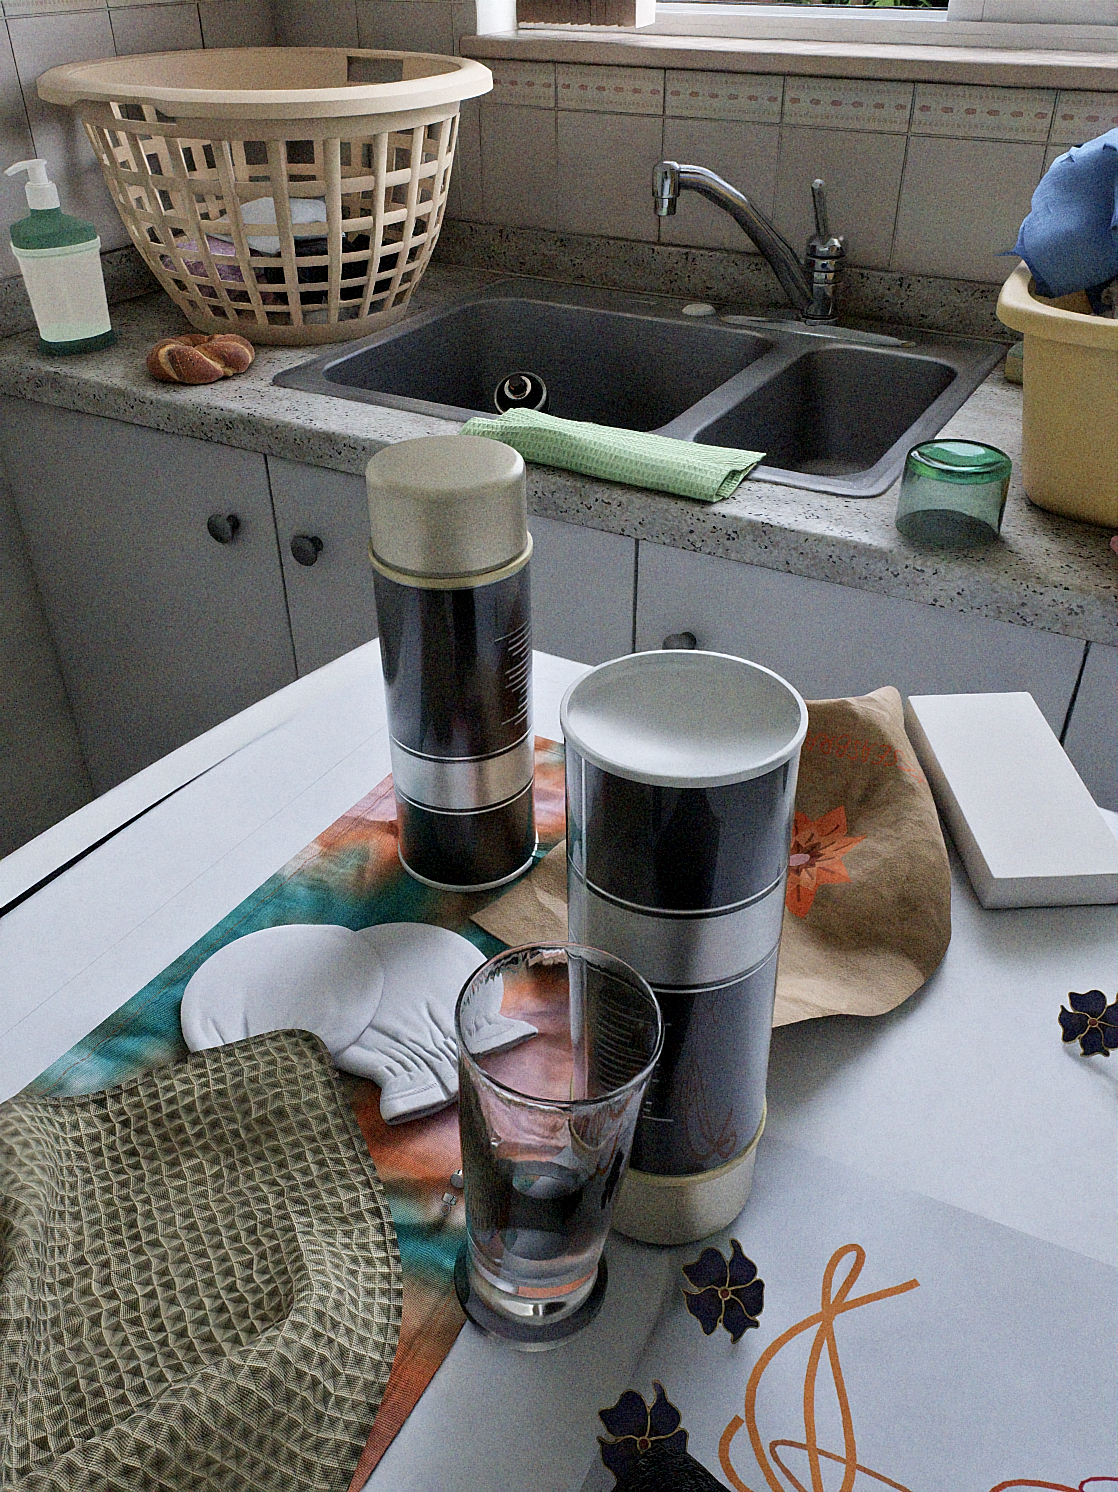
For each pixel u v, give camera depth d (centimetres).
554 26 163.4
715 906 33.2
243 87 158.0
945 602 97.9
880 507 105.1
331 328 143.4
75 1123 44.7
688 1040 35.9
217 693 155.3
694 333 151.1
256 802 62.6
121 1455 33.2
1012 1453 36.1
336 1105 45.4
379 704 70.3
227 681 153.1
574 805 33.7
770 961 36.1
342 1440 36.0
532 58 155.0
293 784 63.9
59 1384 37.6
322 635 140.3
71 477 148.4
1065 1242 41.8
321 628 139.8
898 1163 44.4
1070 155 99.9
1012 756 60.2
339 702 70.5
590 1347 38.8
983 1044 49.0
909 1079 47.6
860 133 142.1
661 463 107.9
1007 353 140.6
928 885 53.4
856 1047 48.9
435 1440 36.5
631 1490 33.5
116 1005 51.0
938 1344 38.8
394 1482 35.6
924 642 103.9
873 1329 39.2
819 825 58.7
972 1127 45.7
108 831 60.7
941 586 97.4
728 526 104.1
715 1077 37.0
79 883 57.5
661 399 157.1
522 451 112.4
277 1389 35.6
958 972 52.3
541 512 113.0
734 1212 41.8
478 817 54.2
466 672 50.0
